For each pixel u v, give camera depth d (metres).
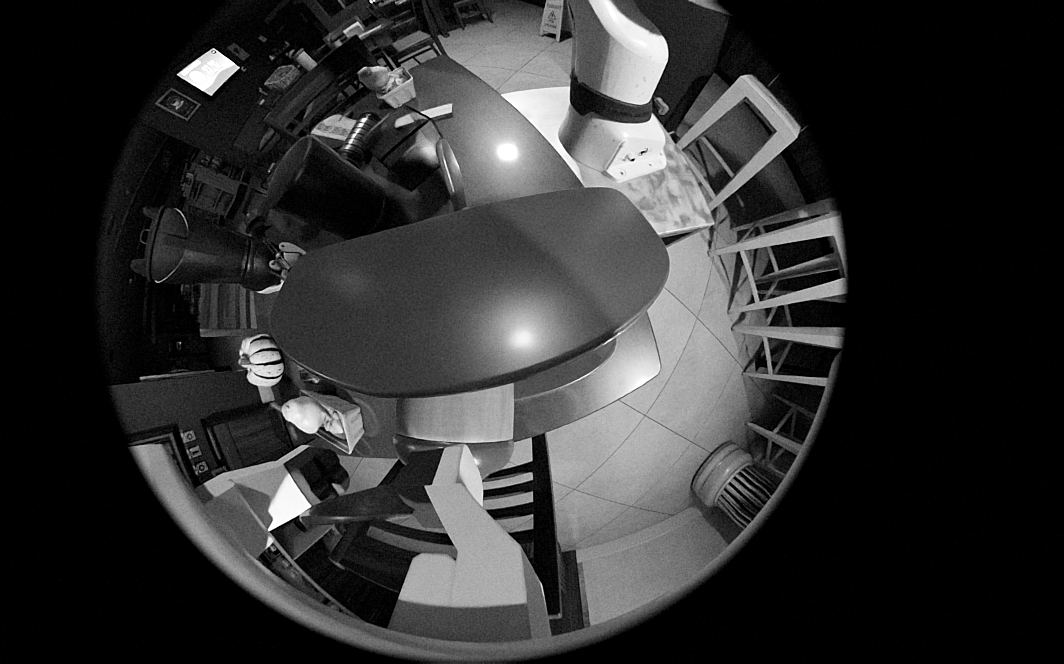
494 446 0.074
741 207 0.558
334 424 0.209
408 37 0.885
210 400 0.753
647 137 0.182
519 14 1.214
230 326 2.045
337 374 0.054
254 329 0.591
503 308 0.055
